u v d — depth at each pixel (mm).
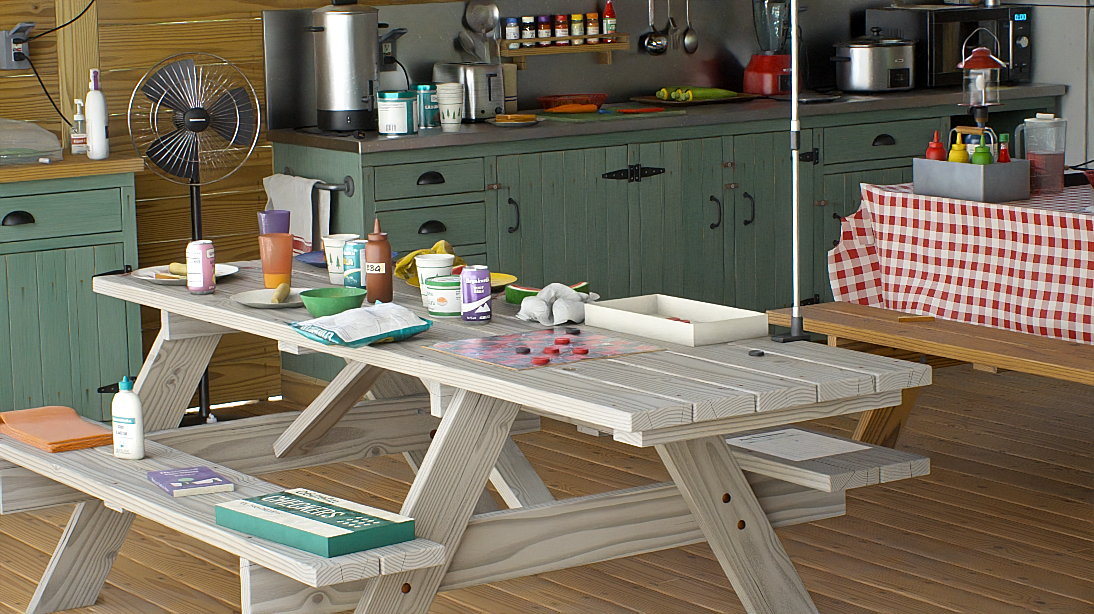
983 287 7584
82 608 6374
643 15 9587
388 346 5486
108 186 8001
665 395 4892
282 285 6134
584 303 5742
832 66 10108
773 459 5784
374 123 8639
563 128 8722
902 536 6899
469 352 5373
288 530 5099
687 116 9000
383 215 8413
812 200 9390
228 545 5220
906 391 7795
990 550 6734
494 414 5404
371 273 6055
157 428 6444
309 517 5160
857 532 6951
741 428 4926
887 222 7896
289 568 5015
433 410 5396
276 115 8802
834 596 6331
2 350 7873
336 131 8676
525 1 9297
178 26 8586
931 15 9805
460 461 5371
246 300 6116
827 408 5038
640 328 5538
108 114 8487
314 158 8592
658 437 4820
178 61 8263
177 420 6471
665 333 5469
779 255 9335
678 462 5684
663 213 9030
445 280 5848
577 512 5598
